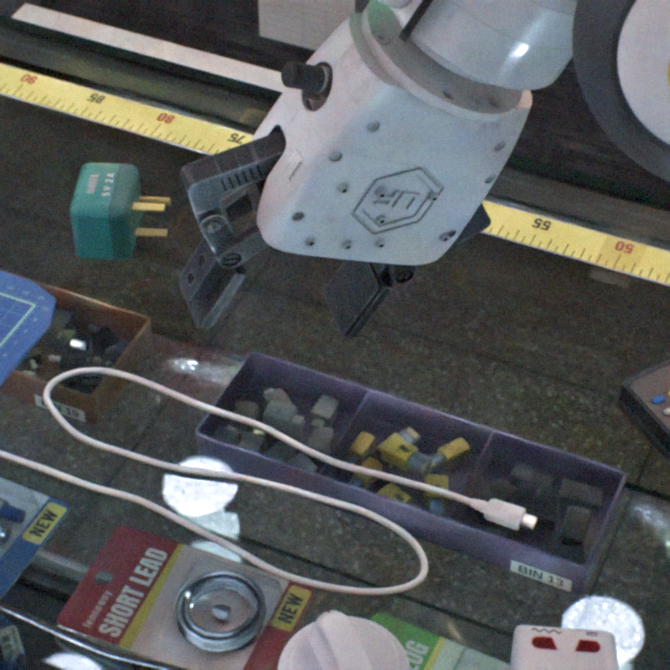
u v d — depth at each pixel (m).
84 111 1.052
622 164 2.297
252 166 0.697
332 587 0.784
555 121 2.297
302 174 0.685
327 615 0.743
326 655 0.740
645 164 0.555
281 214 0.698
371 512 0.816
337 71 0.671
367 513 0.816
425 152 0.692
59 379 0.882
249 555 0.797
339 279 0.809
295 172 0.687
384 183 0.701
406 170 0.699
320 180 0.687
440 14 0.635
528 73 0.650
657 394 0.848
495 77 0.647
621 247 0.958
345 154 0.679
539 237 0.965
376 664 0.744
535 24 0.630
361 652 0.727
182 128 1.040
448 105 0.663
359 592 0.782
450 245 0.754
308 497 0.824
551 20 0.631
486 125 0.694
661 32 0.513
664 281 0.938
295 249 0.715
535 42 0.637
